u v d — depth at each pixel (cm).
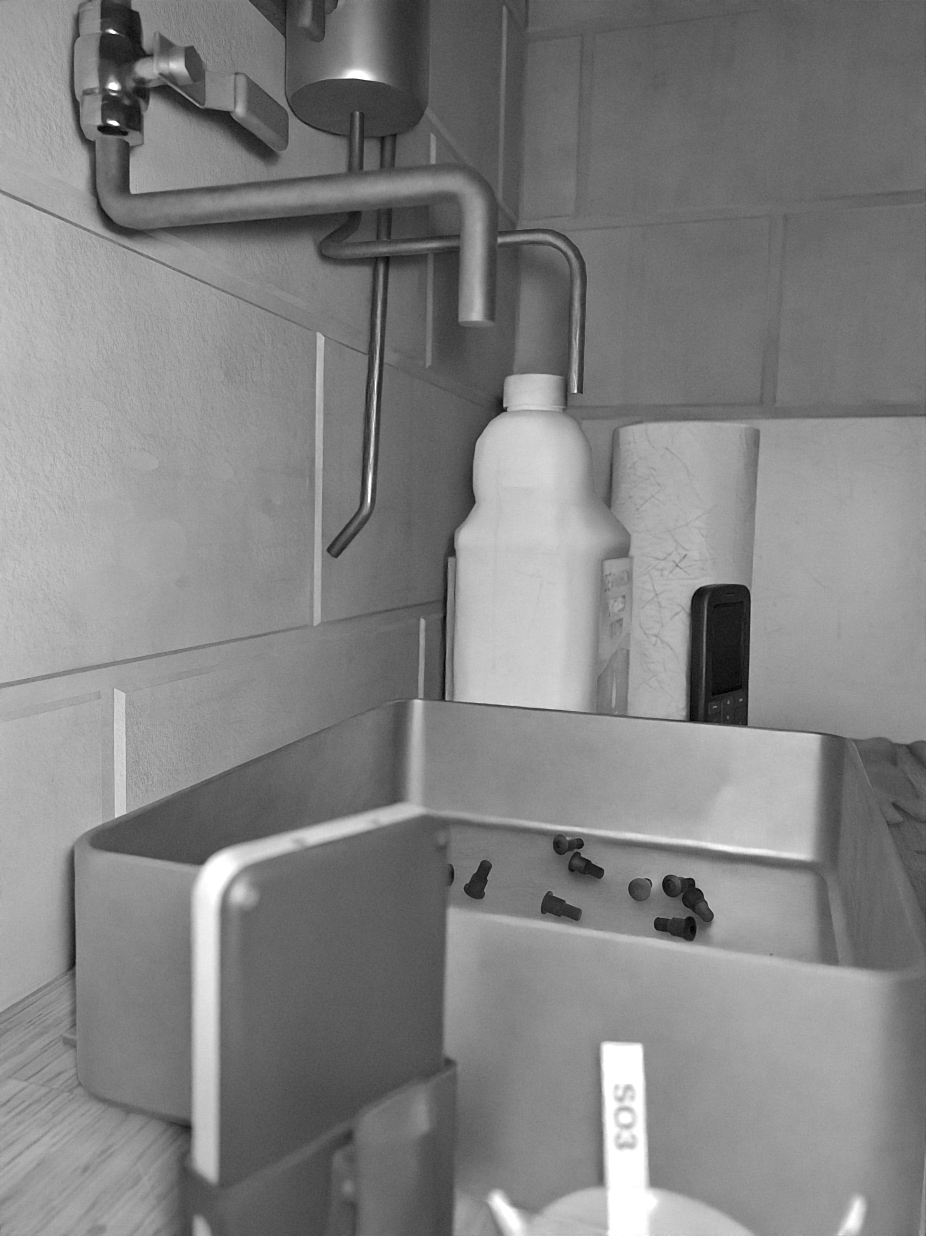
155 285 45.1
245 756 55.1
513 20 100.3
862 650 88.7
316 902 18.9
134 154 43.1
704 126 98.4
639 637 80.4
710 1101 24.1
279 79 54.8
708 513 77.9
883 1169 23.1
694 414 101.2
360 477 68.5
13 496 37.4
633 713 81.1
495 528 63.0
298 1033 18.8
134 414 44.1
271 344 55.6
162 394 46.0
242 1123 18.0
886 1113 23.0
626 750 54.0
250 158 52.3
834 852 50.1
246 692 54.9
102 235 41.9
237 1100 17.9
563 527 61.9
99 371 41.7
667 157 99.8
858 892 39.5
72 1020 35.9
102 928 29.7
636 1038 24.6
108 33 32.9
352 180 31.0
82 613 41.5
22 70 36.7
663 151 99.8
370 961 20.1
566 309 104.3
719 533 78.3
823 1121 23.3
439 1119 21.7
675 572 78.5
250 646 55.8
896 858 31.1
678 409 101.7
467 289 30.1
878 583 87.8
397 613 77.6
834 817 50.1
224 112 49.7
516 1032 25.7
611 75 100.9
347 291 64.8
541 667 62.7
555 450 61.6
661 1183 24.7
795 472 89.8
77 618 41.2
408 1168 19.2
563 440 61.7
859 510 88.0
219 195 32.5
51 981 38.9
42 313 38.3
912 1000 22.8
